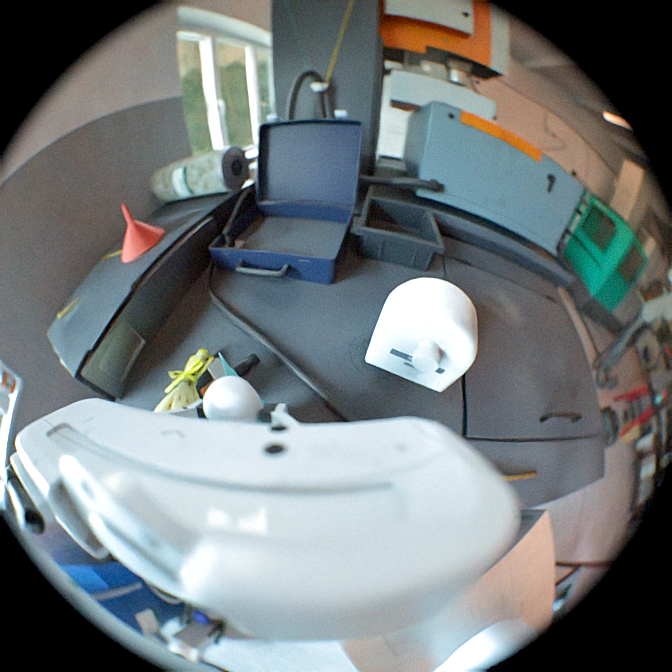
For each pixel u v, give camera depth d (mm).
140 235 338
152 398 286
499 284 464
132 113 288
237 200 541
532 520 141
